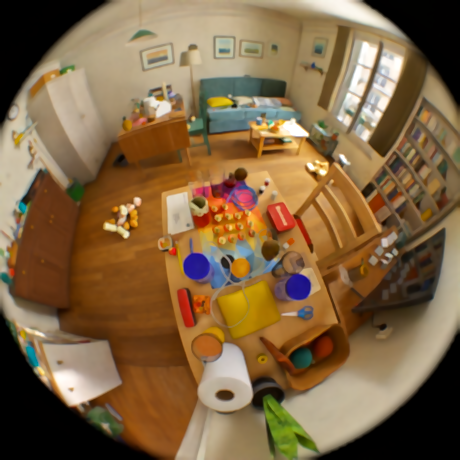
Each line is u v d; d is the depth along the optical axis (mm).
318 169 1874
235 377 202
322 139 2302
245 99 2185
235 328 427
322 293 506
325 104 1784
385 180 1255
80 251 1202
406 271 361
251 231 605
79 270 1084
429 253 263
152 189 1701
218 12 801
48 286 593
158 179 1790
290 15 786
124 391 486
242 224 631
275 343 413
